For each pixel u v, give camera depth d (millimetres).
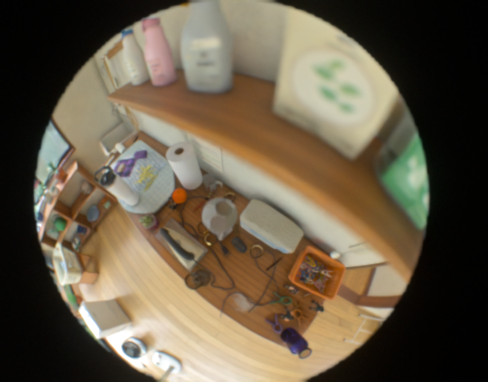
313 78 90
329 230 447
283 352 769
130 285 1088
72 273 673
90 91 671
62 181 747
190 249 528
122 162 817
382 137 143
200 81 168
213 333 914
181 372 624
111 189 488
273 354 769
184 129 161
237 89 189
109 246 1270
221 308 478
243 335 902
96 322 484
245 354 792
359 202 96
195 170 643
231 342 867
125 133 1291
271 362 716
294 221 575
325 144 128
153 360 642
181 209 688
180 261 561
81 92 581
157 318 952
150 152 845
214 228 352
